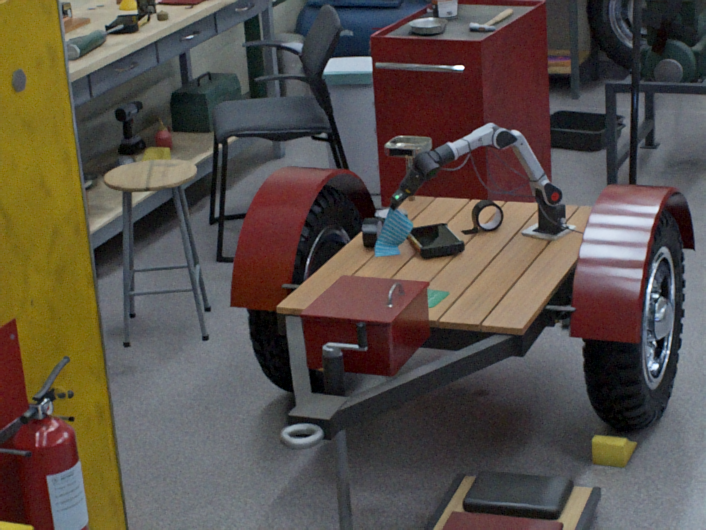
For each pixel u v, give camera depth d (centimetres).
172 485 530.6
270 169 835.3
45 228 439.8
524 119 695.1
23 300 432.8
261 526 502.3
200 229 758.0
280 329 519.7
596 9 915.0
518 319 494.7
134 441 561.6
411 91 666.5
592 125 854.3
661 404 544.9
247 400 585.5
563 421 553.4
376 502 511.1
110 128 808.1
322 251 573.0
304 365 481.2
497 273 530.5
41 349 442.0
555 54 945.6
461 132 663.0
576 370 589.8
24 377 424.9
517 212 583.2
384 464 533.9
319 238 569.5
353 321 466.0
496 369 595.2
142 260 725.3
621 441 518.7
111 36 712.2
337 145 704.2
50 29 435.4
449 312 503.4
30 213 432.9
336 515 505.4
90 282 462.4
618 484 511.1
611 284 504.5
